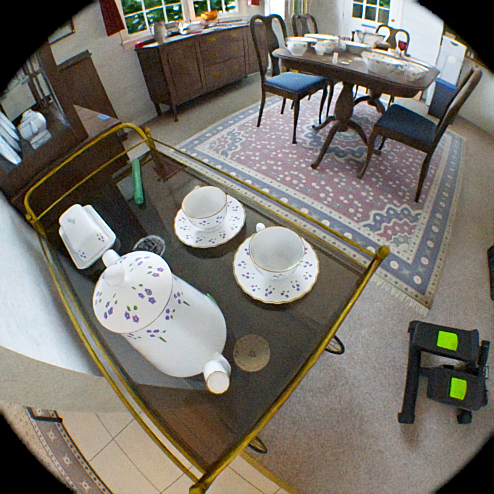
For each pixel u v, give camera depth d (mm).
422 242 1262
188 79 2042
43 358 252
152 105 2343
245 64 2426
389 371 904
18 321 251
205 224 418
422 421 753
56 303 441
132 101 2128
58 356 296
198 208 471
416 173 1627
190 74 2019
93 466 687
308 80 1601
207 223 416
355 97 2394
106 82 1772
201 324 238
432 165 1693
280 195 1529
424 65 1248
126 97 2046
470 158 1803
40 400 260
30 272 409
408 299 1083
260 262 400
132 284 172
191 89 2151
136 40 1679
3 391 187
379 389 867
